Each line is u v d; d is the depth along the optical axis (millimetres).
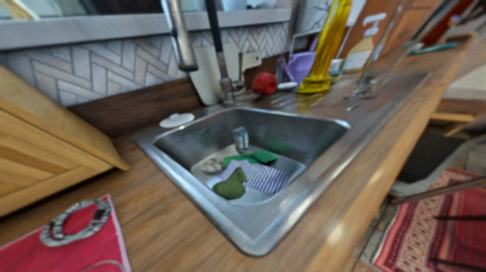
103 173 234
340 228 109
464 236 688
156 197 169
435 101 241
